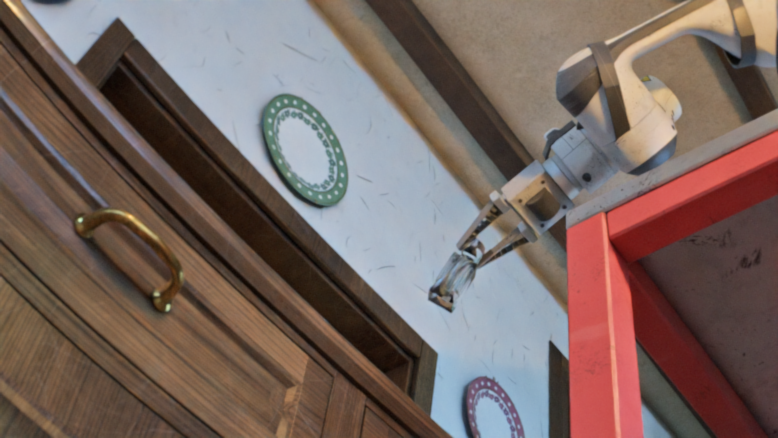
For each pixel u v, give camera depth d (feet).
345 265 5.576
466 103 7.097
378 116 6.868
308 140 5.732
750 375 1.892
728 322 1.776
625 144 3.598
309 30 6.329
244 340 2.324
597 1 6.702
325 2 6.581
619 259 1.532
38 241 1.728
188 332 2.125
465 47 6.953
